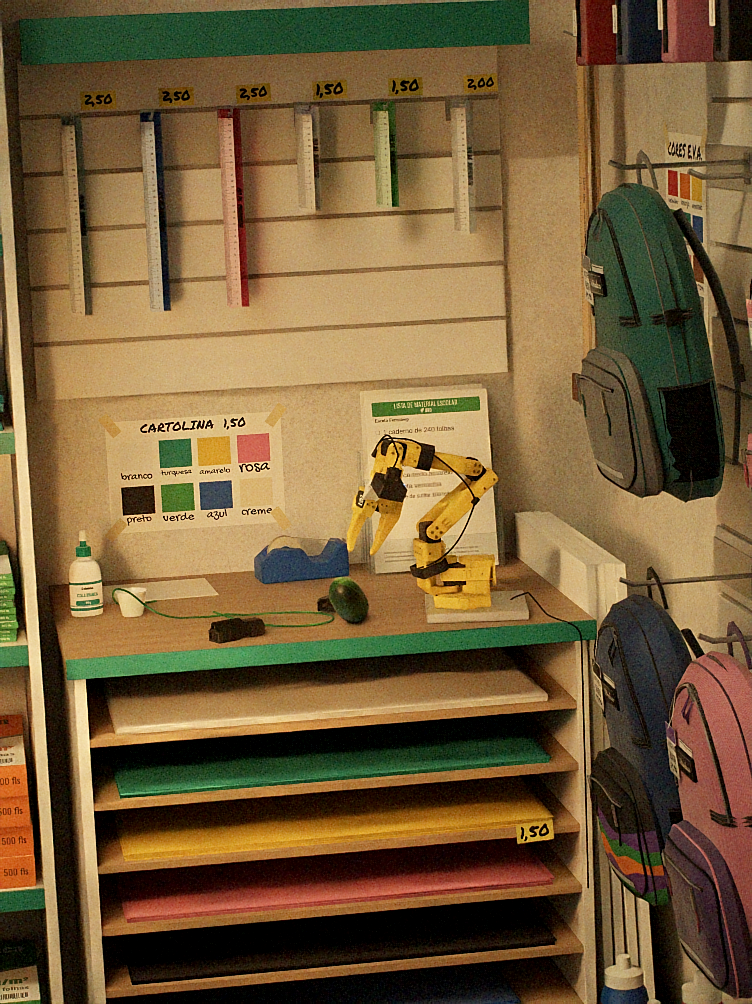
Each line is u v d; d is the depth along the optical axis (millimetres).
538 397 4488
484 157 4387
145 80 4274
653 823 3464
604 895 4074
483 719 4257
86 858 3894
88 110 4266
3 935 4470
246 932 4153
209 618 4074
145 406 4379
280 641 3889
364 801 4151
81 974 4402
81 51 4004
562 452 4511
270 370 4384
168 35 4022
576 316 4477
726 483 3669
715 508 3808
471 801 4125
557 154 4427
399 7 4074
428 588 4002
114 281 4318
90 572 4113
